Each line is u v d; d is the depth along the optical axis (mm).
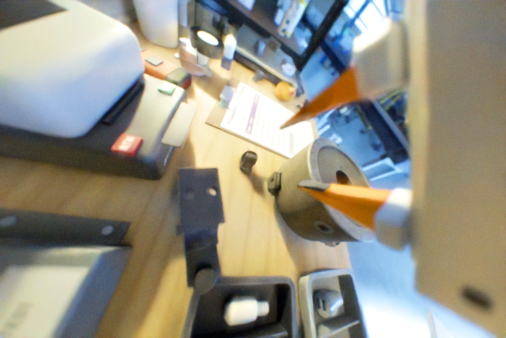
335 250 256
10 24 69
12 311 57
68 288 68
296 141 359
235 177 224
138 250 130
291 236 224
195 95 265
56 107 74
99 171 142
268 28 614
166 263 136
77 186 128
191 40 247
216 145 235
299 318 171
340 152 218
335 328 165
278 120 364
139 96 138
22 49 67
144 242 135
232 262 165
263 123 324
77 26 90
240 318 125
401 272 1848
